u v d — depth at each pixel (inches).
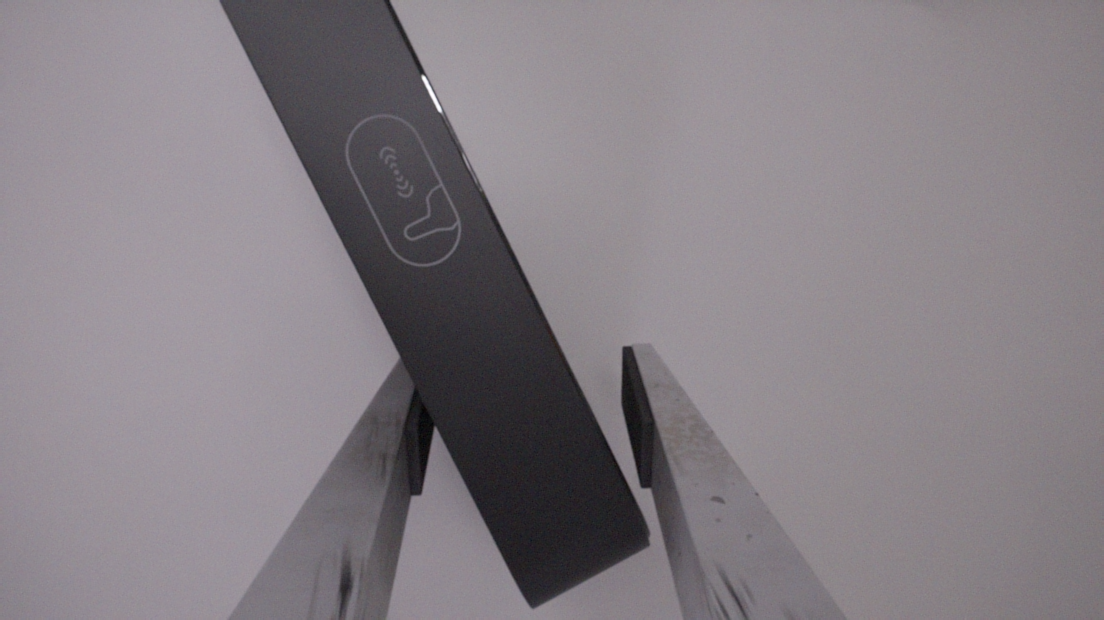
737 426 8.48
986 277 8.81
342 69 5.54
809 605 3.92
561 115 8.19
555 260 8.20
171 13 7.70
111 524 7.71
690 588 4.49
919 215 8.70
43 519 7.63
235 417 7.83
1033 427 8.91
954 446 8.79
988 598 8.87
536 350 5.74
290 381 7.89
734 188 8.43
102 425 7.68
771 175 8.48
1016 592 8.92
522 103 8.14
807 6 8.50
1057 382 8.94
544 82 8.16
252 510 7.87
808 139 8.52
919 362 8.73
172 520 7.78
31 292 7.58
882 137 8.63
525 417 5.74
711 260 8.41
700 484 4.88
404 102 5.60
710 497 4.76
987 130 8.78
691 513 4.61
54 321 7.61
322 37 5.52
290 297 7.88
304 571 4.17
